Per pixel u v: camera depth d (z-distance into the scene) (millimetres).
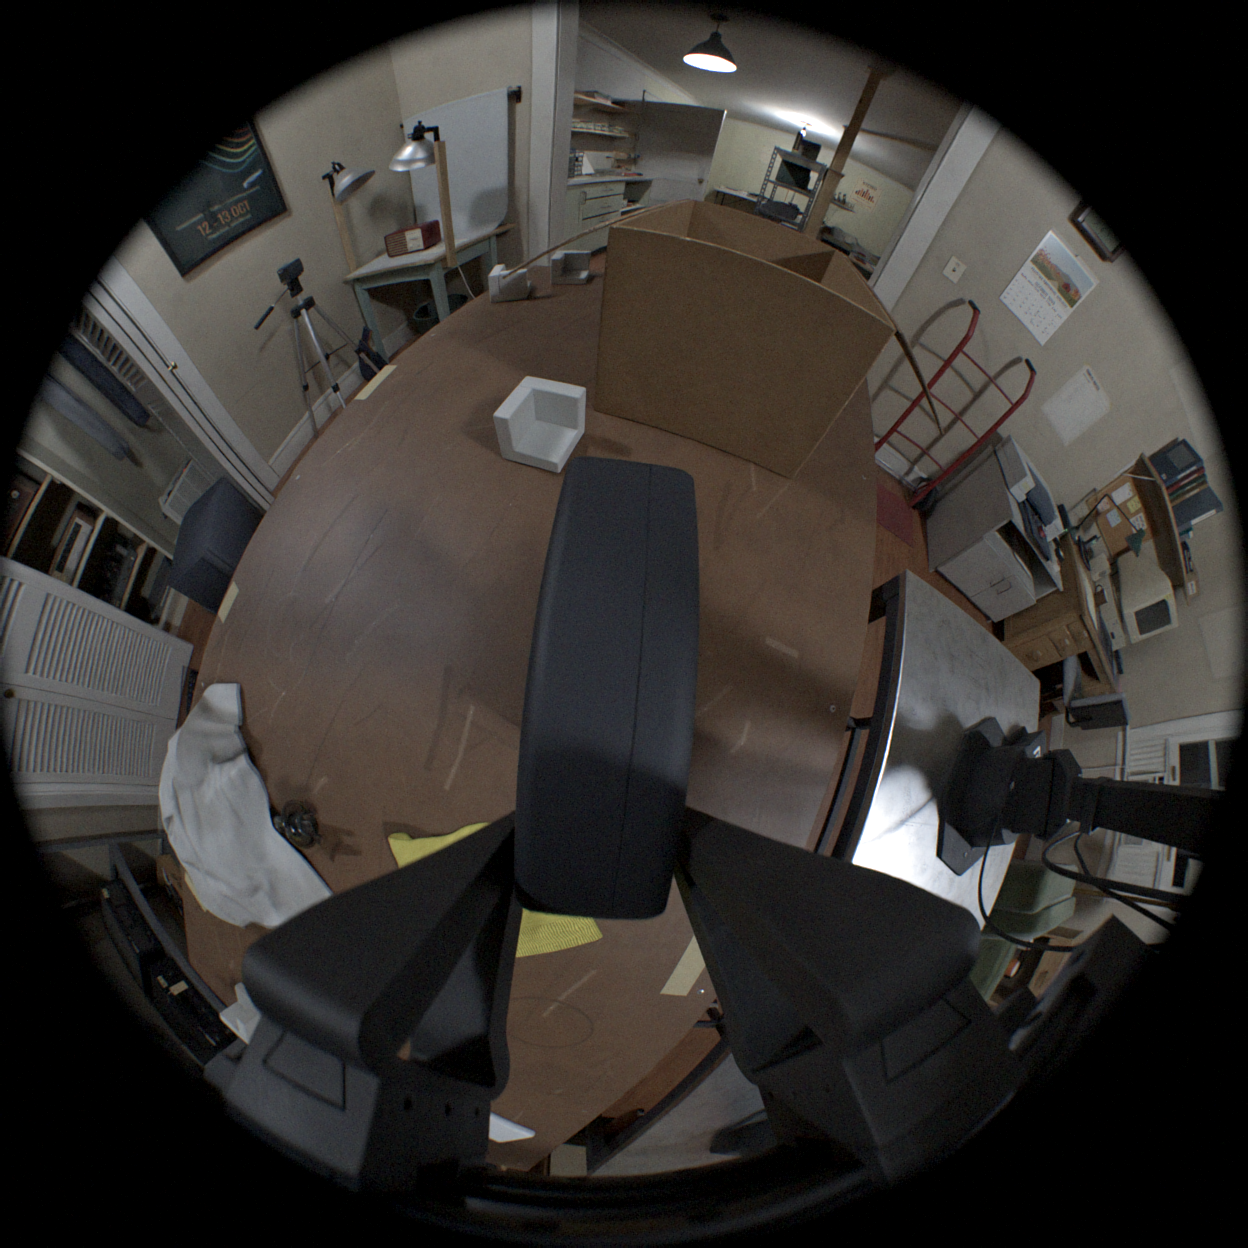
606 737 60
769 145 1401
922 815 284
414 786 241
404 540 293
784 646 297
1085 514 675
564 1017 189
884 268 616
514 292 402
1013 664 354
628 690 62
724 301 193
